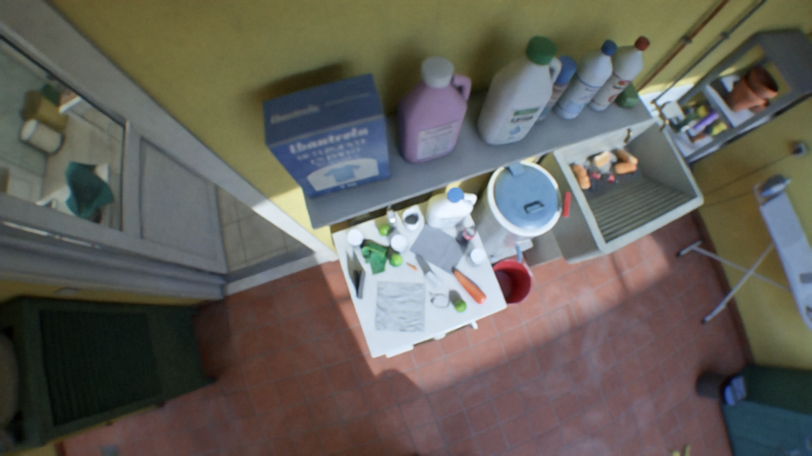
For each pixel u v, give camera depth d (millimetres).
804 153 1215
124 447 1755
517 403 1912
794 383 1375
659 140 1536
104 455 1720
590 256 1422
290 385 1942
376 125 512
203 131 580
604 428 1841
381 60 594
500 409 1904
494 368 1978
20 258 711
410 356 2002
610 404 1886
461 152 768
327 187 696
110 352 1173
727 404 1607
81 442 1734
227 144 654
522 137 761
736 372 1895
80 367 982
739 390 1581
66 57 291
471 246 1328
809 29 944
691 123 1394
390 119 791
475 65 703
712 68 1117
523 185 1319
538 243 1911
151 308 1582
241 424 1858
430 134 631
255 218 2241
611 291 2101
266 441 1834
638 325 2030
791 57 829
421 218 1358
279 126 483
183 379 1626
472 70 719
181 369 1647
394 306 1263
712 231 2090
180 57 403
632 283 2114
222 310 2065
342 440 1850
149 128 486
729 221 1906
